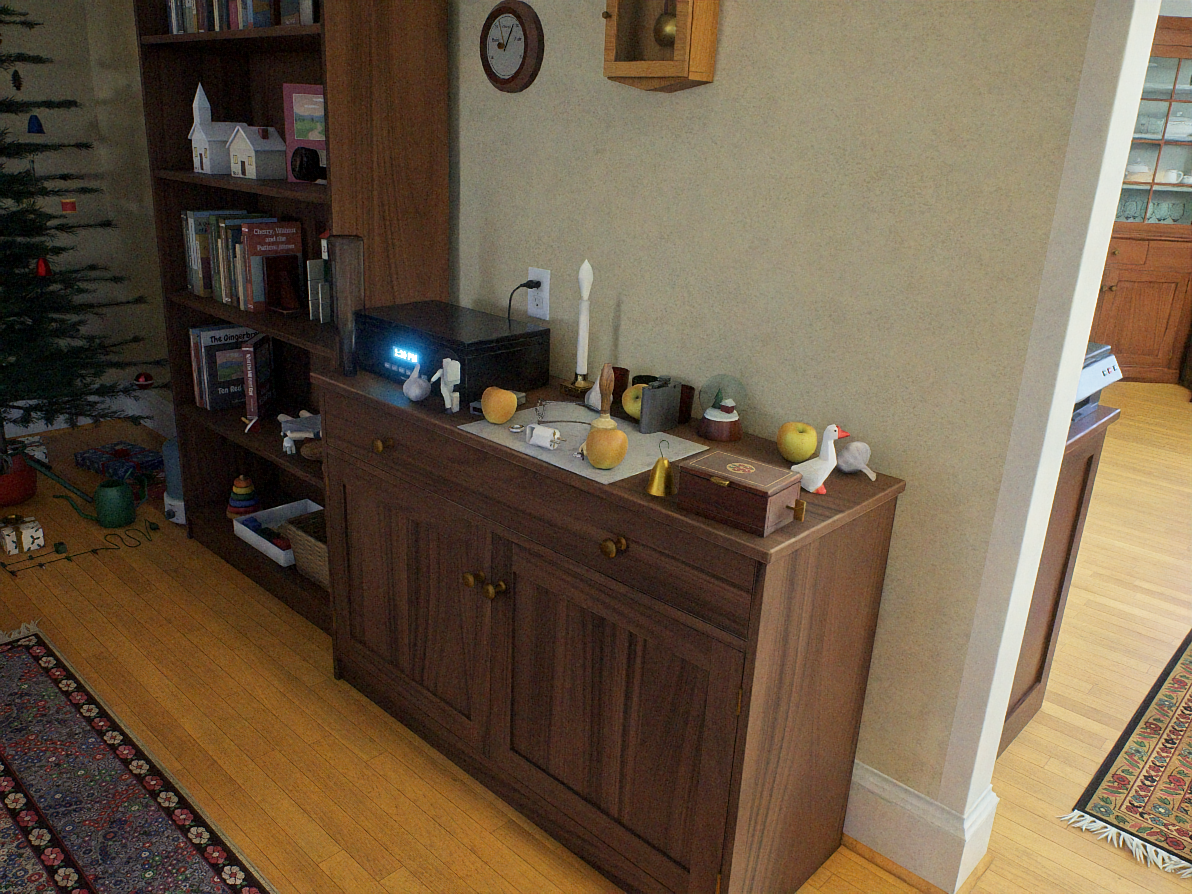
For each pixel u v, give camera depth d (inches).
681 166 70.55
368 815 72.35
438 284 89.75
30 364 114.52
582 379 76.82
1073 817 75.62
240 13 89.22
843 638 61.49
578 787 67.29
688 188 70.52
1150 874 70.16
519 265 85.23
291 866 67.03
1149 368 222.14
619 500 57.03
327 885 65.54
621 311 77.76
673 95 69.73
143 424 156.32
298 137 92.99
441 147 86.01
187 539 117.11
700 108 68.32
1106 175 52.12
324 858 67.92
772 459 64.12
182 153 104.69
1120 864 71.02
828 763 65.22
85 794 72.68
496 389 67.28
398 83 81.04
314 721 83.25
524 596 67.08
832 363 65.11
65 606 100.09
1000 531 59.24
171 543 115.81
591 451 59.58
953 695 63.86
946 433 60.41
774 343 68.06
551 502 62.43
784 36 62.56
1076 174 52.04
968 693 63.04
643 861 63.47
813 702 60.51
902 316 60.86
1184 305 217.41
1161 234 212.52
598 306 79.45
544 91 78.69
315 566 97.99
